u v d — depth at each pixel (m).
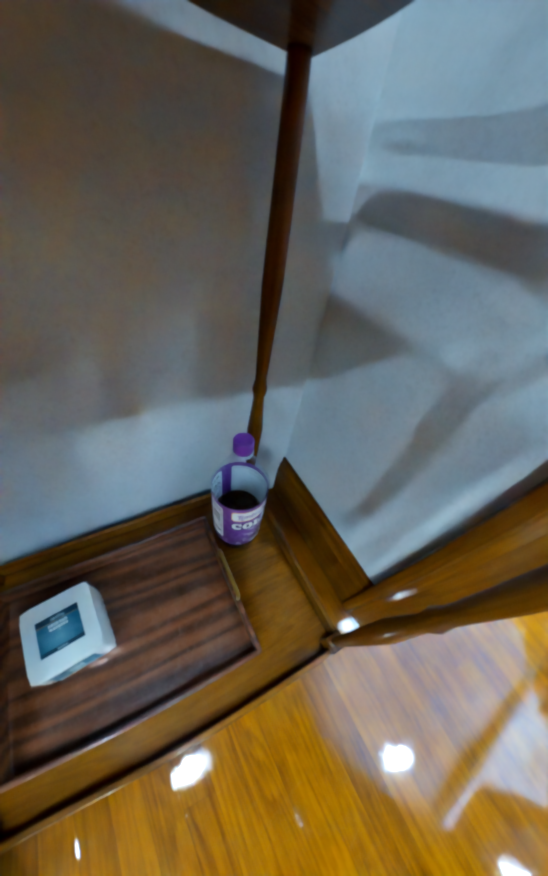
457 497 0.316
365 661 0.566
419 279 0.274
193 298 0.321
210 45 0.168
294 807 0.404
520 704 0.522
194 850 0.357
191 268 0.293
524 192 0.170
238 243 0.294
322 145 0.249
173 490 0.611
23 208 0.192
